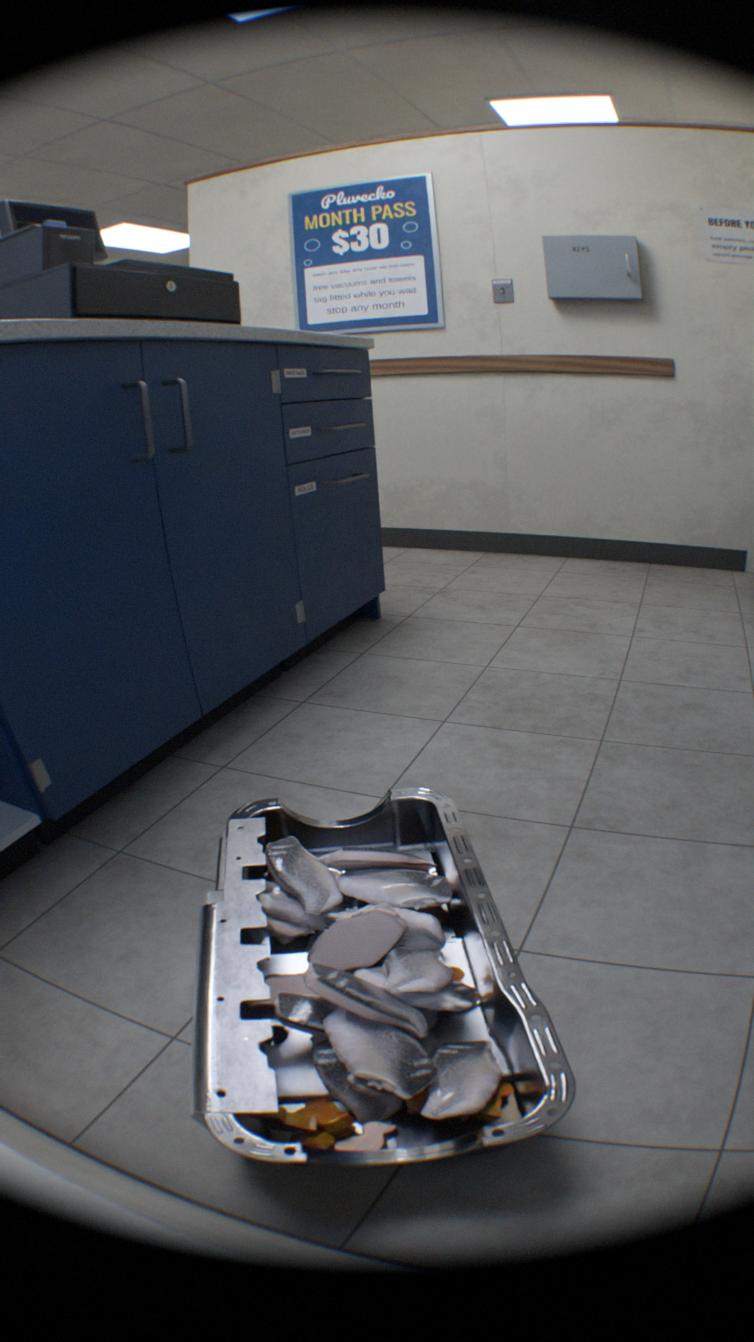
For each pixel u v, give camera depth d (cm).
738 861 90.1
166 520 109.3
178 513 111.7
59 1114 49.1
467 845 75.6
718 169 160.6
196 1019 50.8
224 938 61.3
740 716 133.6
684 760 119.4
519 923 83.1
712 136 152.1
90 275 76.9
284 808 85.3
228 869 72.3
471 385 241.4
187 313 97.8
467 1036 58.9
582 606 205.0
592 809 107.5
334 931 67.8
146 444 96.2
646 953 74.7
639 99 193.0
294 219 224.8
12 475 78.8
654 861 92.9
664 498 236.4
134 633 106.6
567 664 164.5
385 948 66.0
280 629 148.2
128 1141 46.7
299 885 73.3
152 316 91.5
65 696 94.2
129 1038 62.9
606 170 176.5
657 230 184.5
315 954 67.5
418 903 72.3
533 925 82.5
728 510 229.1
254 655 140.3
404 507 276.2
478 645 178.6
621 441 232.0
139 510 102.9
